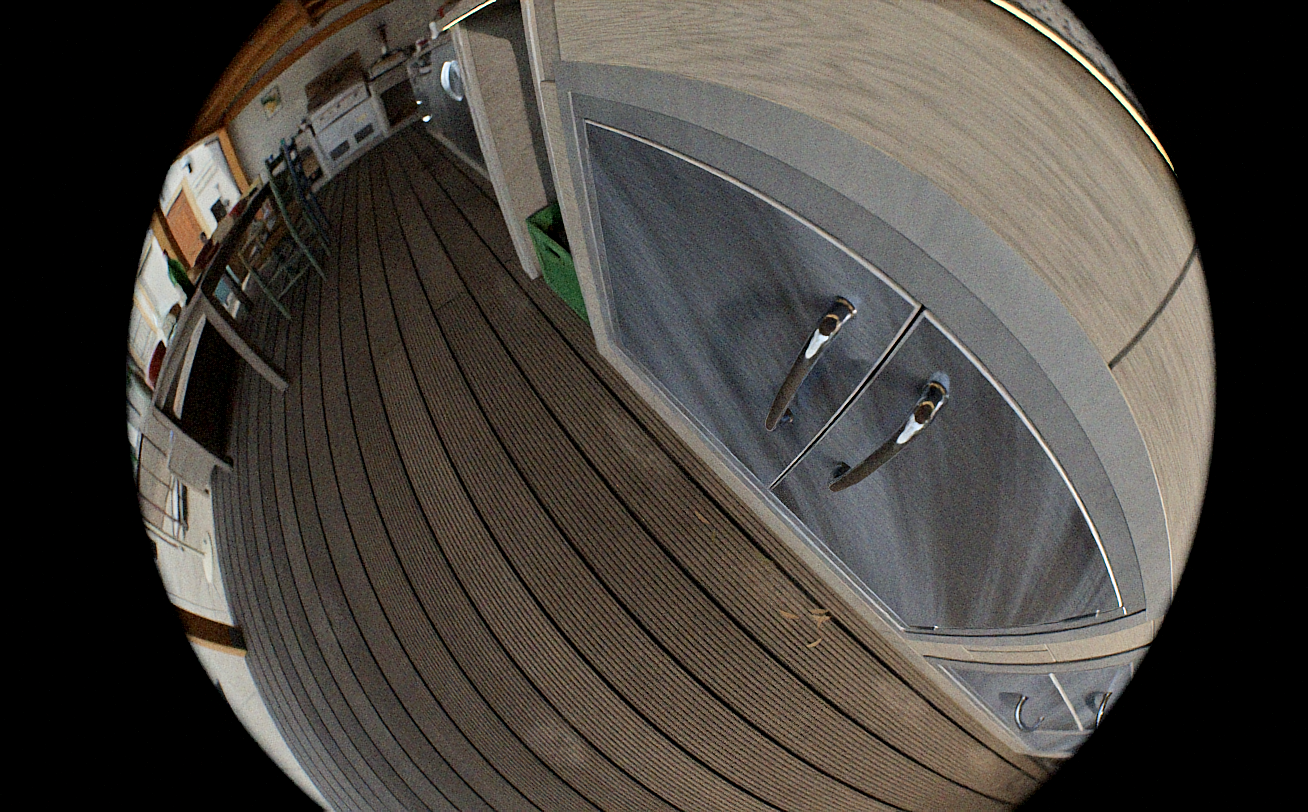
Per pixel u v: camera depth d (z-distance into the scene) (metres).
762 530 0.775
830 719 0.520
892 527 0.379
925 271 0.190
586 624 0.669
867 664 0.587
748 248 0.318
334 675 0.447
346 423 0.894
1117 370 0.080
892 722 0.480
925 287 0.197
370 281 1.242
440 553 0.726
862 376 0.298
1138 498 0.062
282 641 0.423
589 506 0.807
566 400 0.941
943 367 0.216
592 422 0.909
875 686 0.550
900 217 0.179
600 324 0.841
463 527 0.765
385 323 1.100
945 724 0.424
